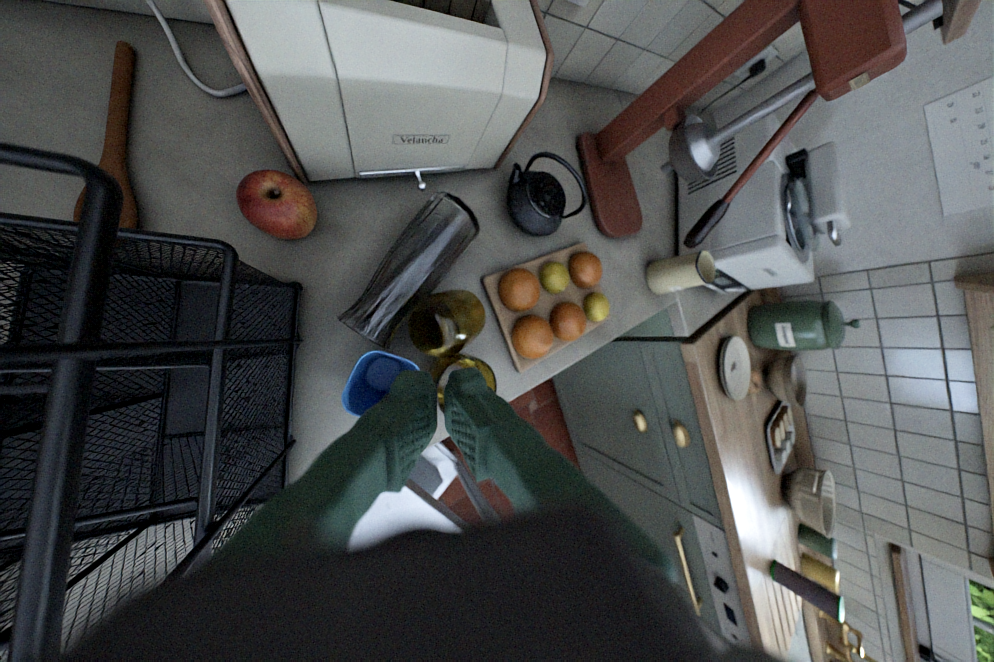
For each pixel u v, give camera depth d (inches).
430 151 12.07
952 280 23.88
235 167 10.42
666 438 33.99
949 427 26.46
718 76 13.61
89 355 2.83
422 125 10.25
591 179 19.83
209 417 5.38
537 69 10.02
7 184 7.62
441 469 41.36
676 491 35.27
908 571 34.81
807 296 33.29
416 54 7.77
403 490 16.13
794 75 28.32
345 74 7.24
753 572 29.25
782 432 34.54
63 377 2.78
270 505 2.00
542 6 14.26
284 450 9.10
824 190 18.98
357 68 7.29
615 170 21.36
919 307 25.92
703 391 26.66
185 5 9.49
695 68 13.70
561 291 16.84
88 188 2.97
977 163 21.08
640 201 24.18
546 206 15.13
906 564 34.11
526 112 11.59
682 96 14.67
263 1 5.63
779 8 10.59
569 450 61.42
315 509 2.00
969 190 21.77
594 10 15.43
